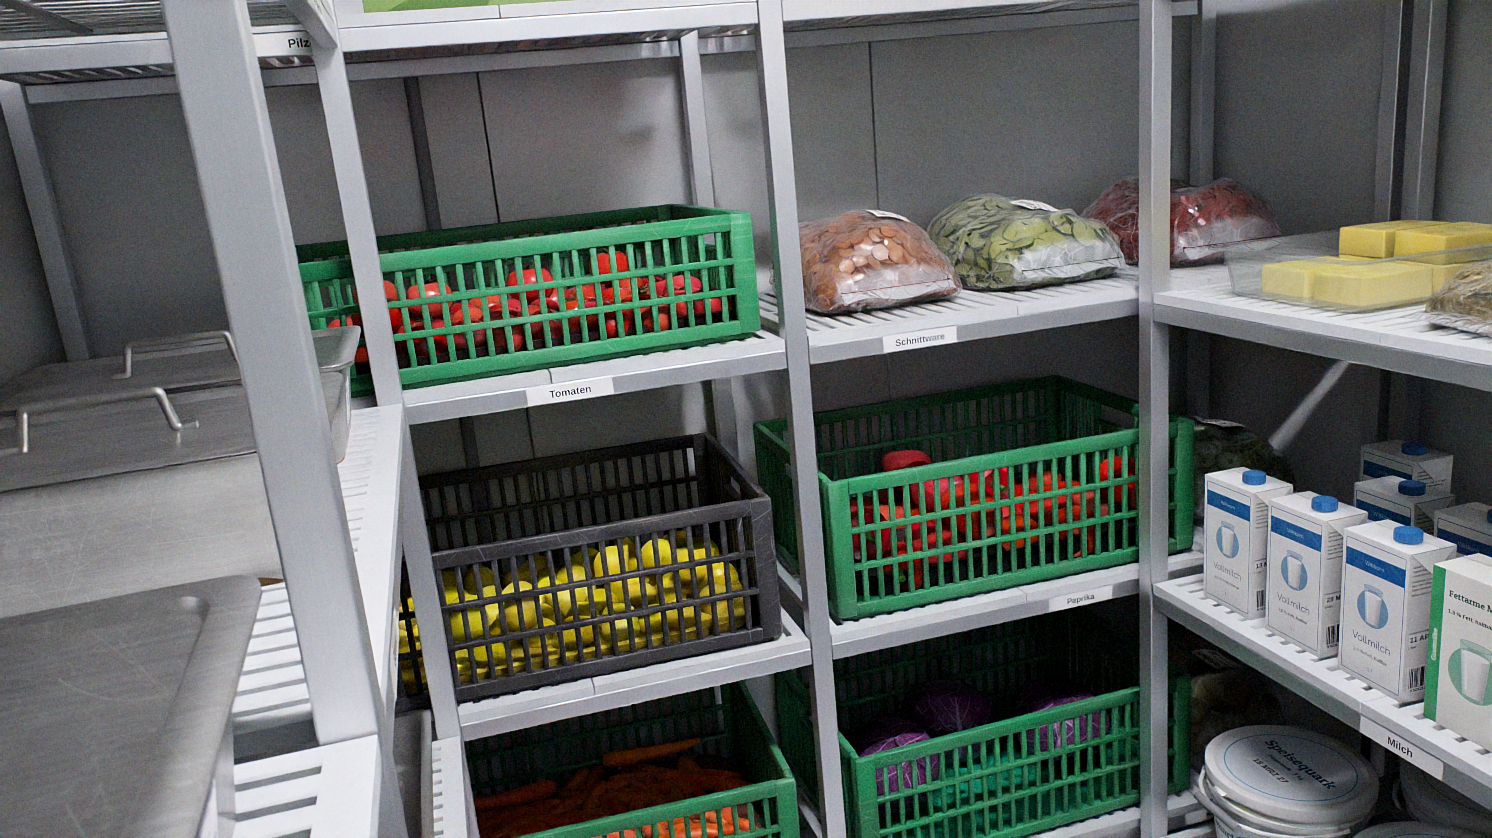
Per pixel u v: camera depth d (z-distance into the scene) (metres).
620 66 1.823
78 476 0.689
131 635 0.449
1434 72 1.601
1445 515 1.346
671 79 1.850
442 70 1.700
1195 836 1.775
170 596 0.472
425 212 1.776
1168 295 1.525
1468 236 1.326
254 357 0.496
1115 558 1.721
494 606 1.659
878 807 1.826
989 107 2.014
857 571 1.683
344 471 1.033
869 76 1.941
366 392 1.365
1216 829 1.691
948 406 2.126
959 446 2.152
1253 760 1.666
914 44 1.950
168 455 0.745
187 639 0.439
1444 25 1.588
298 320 0.498
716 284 1.635
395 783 0.576
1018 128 2.039
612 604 1.515
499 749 1.939
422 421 1.372
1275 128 1.956
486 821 1.846
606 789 1.907
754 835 1.646
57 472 0.728
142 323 1.715
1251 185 2.034
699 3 1.352
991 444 2.065
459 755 1.370
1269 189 1.992
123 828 0.314
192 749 0.342
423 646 1.382
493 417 1.893
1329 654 1.409
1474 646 1.183
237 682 0.393
